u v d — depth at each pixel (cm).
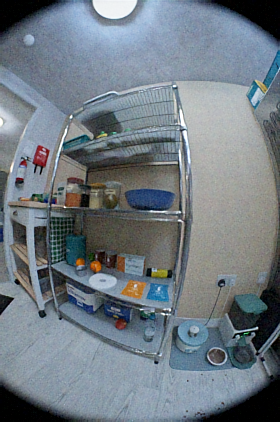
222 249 56.3
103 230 83.3
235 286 49.5
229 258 54.0
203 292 56.6
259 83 27.4
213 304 52.7
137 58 52.0
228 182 57.9
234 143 56.3
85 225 89.3
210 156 62.4
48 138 107.8
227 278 51.9
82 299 57.0
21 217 57.1
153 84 80.9
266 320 23.6
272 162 43.1
